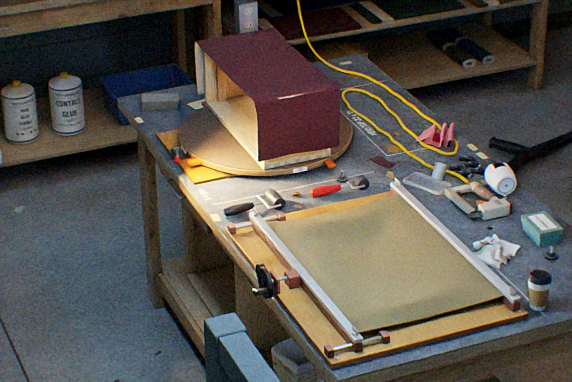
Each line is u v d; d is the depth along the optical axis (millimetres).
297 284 4170
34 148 6607
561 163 6767
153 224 5534
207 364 1876
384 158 4936
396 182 4629
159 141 5070
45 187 6616
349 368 3860
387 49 7578
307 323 4015
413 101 5338
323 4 7192
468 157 4909
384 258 4312
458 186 4693
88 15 6338
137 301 5761
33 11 6210
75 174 6725
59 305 5742
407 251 4326
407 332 3971
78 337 5542
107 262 6027
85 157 6877
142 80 7023
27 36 6984
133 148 6955
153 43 7265
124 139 6678
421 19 7028
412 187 4750
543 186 6569
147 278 5726
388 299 4078
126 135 6715
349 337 3908
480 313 4050
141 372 5336
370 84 5476
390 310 4017
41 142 6661
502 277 4254
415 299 4063
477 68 7347
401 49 7576
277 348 4931
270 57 4952
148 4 6428
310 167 4814
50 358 5421
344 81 5503
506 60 7433
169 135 5084
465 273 4185
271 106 4665
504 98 7408
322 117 4754
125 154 6900
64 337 5543
